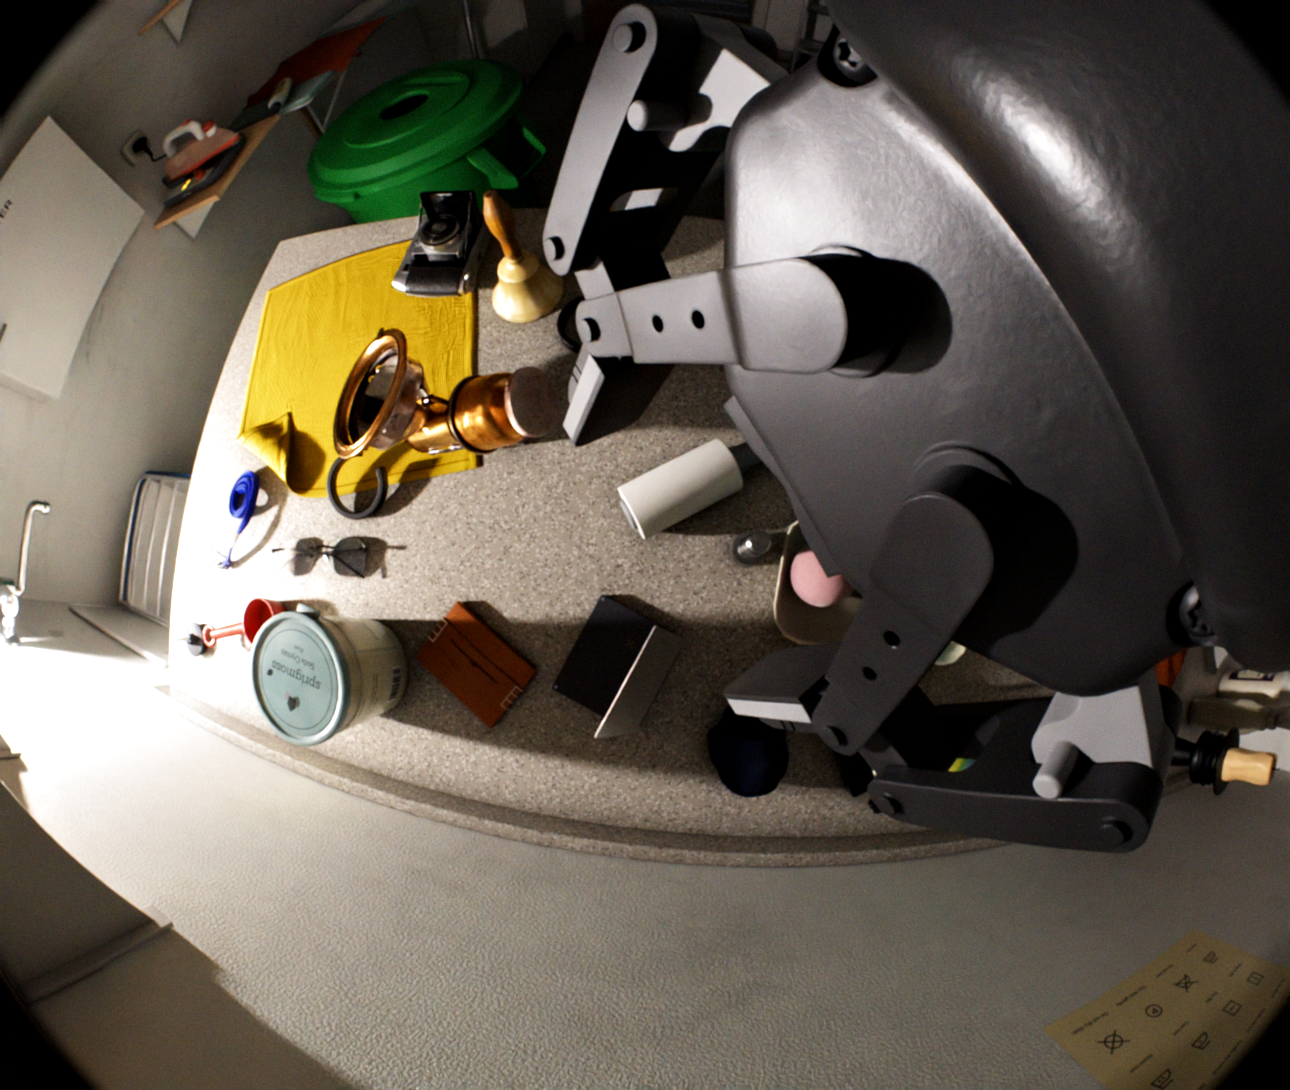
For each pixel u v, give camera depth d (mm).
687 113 52
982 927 246
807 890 344
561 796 429
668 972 231
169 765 280
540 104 1613
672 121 52
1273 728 239
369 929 209
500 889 303
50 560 488
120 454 700
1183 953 96
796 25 1442
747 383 65
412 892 267
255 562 452
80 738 213
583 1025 174
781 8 1346
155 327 717
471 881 305
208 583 447
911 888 330
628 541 460
